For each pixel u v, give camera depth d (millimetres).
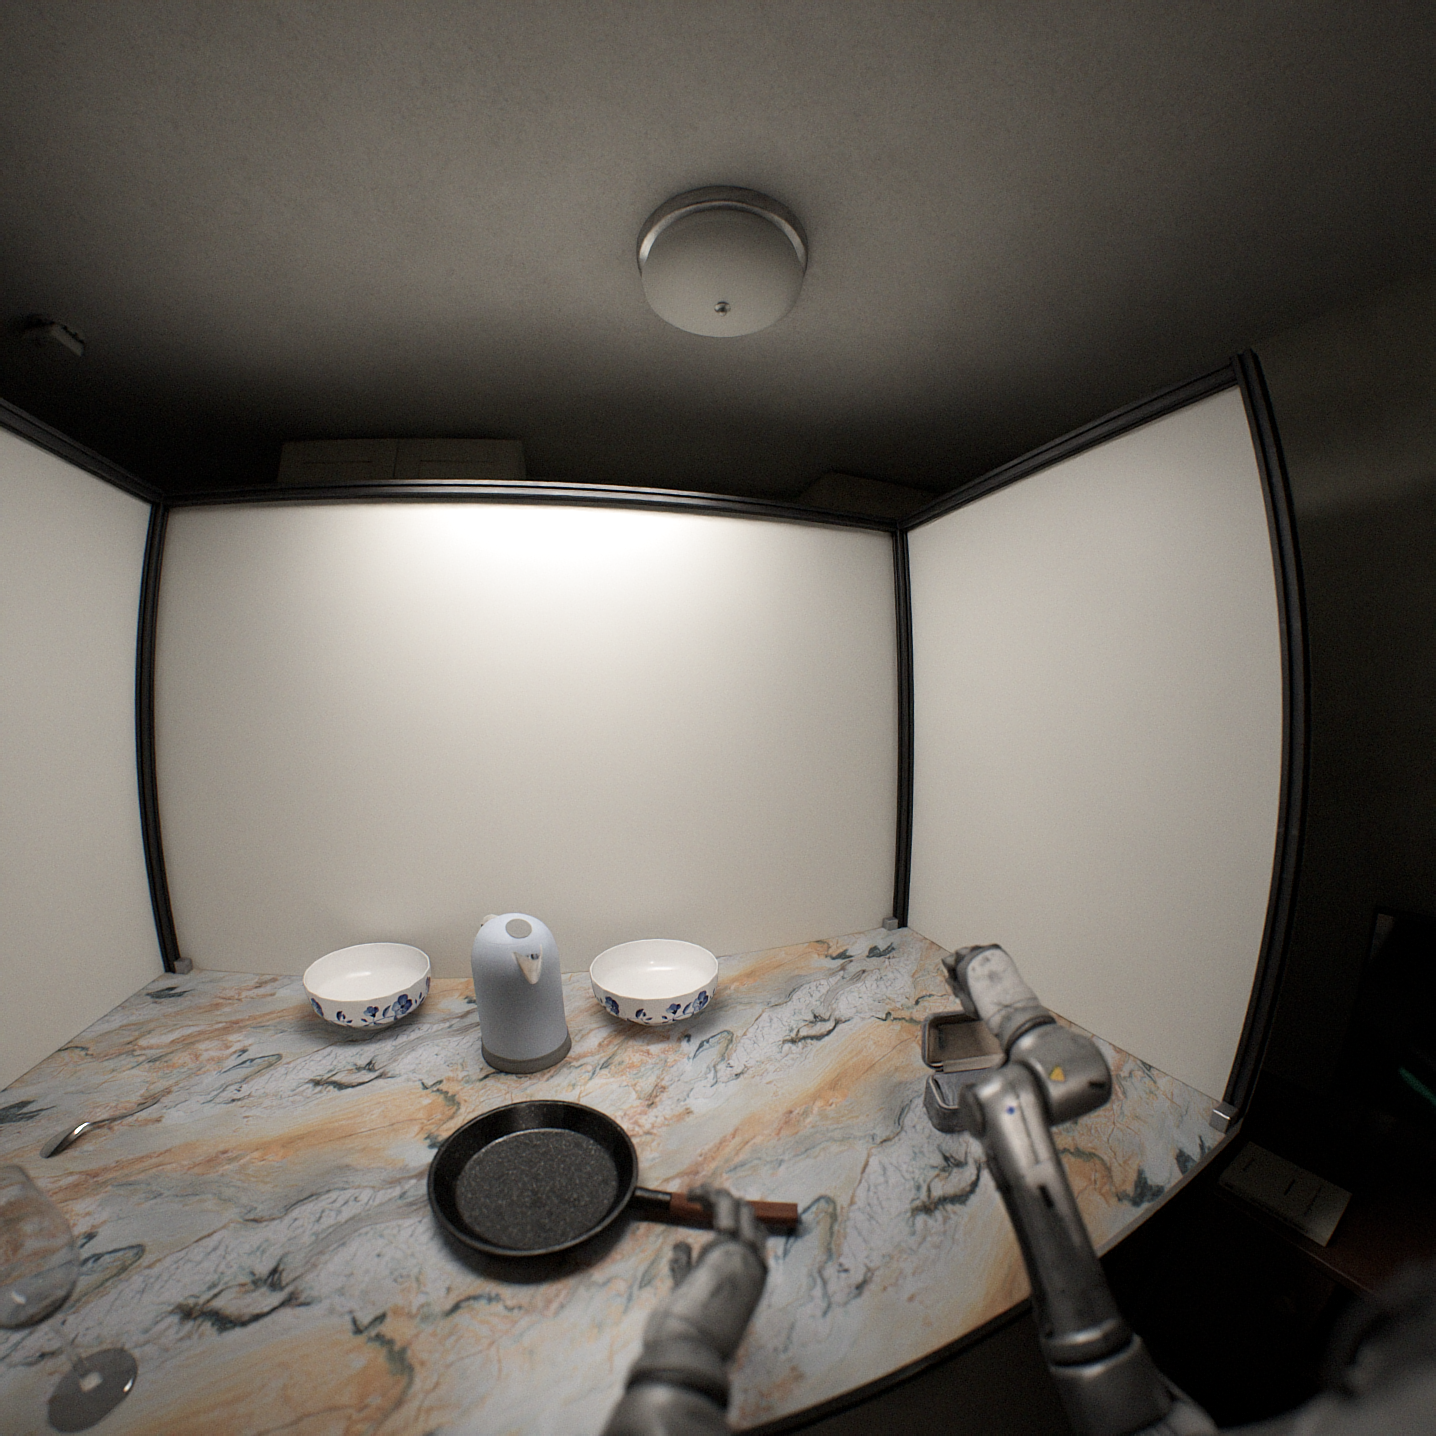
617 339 996
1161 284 677
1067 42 324
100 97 235
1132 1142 462
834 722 1231
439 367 1014
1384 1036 434
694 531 1137
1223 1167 530
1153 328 800
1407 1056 394
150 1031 552
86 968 528
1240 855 524
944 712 1156
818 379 1164
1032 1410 450
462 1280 329
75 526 551
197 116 314
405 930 935
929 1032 665
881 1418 491
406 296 769
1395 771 577
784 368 1122
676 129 509
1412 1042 393
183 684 797
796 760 1201
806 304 893
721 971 1067
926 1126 573
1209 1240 470
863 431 1420
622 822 1081
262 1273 269
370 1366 221
